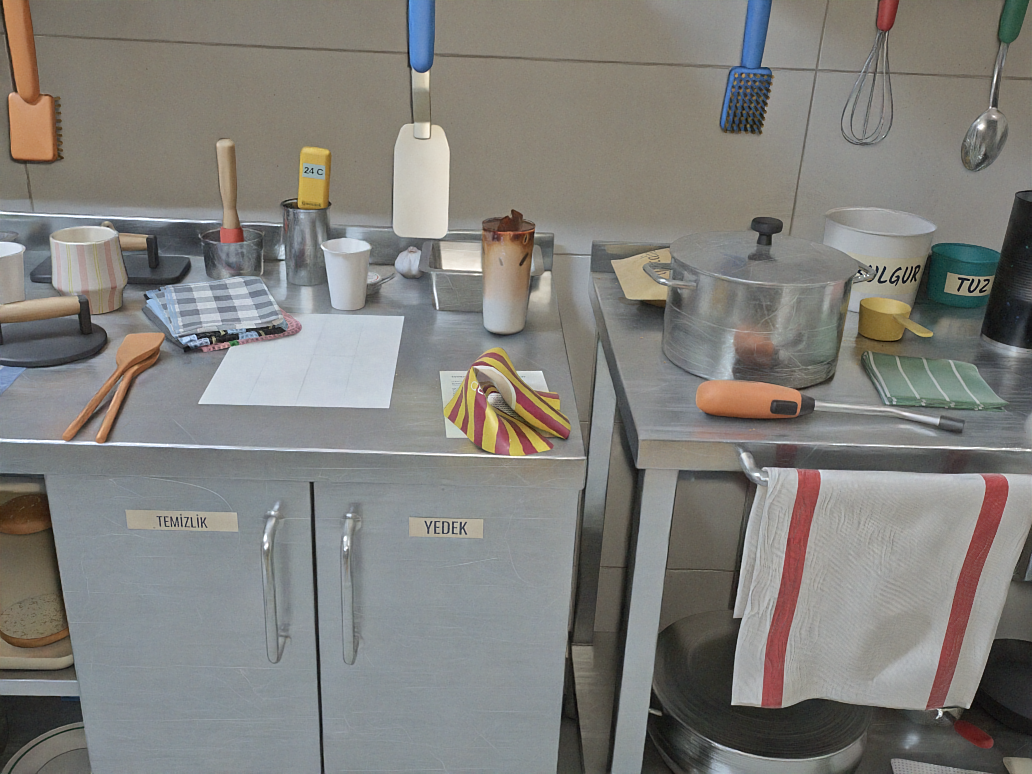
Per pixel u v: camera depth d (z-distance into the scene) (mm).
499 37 1504
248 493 1085
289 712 1209
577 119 1555
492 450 1044
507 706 1211
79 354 1215
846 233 1473
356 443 1055
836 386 1248
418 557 1123
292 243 1484
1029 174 1603
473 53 1513
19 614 1326
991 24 1510
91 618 1148
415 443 1060
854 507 1069
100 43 1499
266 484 1081
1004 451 1111
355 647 1150
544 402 1096
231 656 1173
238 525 1102
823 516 1074
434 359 1270
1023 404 1222
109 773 1242
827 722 1514
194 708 1204
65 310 1240
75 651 1166
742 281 1174
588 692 1755
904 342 1398
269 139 1560
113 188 1587
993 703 1726
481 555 1123
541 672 1191
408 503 1094
